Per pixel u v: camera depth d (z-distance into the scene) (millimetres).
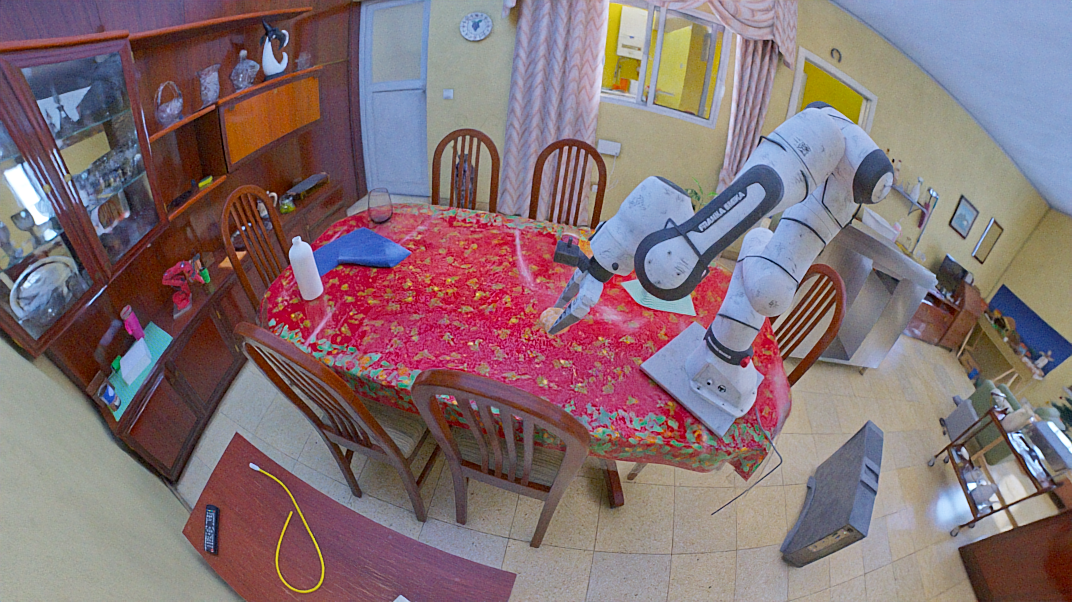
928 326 2081
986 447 753
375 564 623
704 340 802
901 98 1244
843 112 2537
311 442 1340
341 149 2627
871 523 961
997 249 1318
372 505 1184
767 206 378
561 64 2064
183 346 1044
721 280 1206
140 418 711
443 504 1244
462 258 1164
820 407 1658
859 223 1606
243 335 487
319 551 603
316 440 1354
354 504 1169
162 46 553
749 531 1137
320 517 681
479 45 2110
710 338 761
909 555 687
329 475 1241
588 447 543
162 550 321
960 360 2006
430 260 1144
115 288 736
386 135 2856
